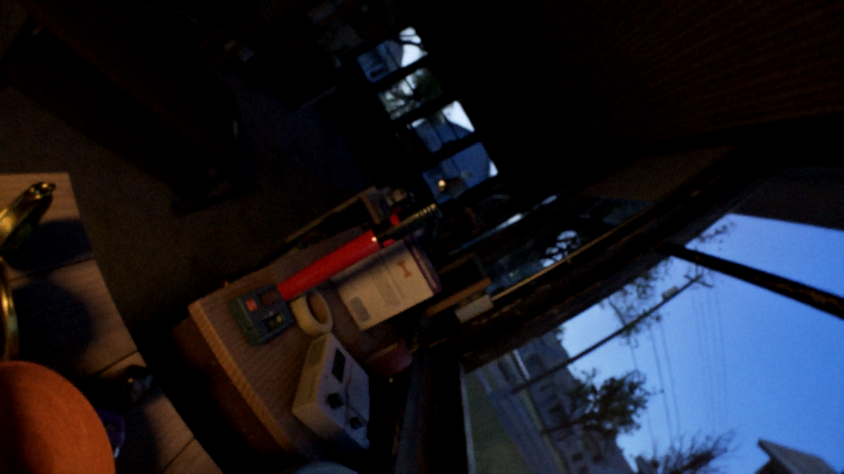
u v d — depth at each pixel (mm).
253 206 2287
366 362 682
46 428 128
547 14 2332
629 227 984
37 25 617
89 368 201
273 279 591
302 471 187
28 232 175
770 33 719
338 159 5455
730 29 911
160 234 1317
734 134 1102
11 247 157
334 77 4061
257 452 429
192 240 1526
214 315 405
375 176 7239
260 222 2285
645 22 1417
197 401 422
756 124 1021
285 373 486
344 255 543
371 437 606
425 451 594
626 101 2069
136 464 195
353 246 542
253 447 428
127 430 207
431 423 706
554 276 989
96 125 931
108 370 220
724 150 1071
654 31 1395
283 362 496
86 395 185
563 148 3733
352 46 4327
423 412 700
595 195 1628
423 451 586
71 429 144
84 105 878
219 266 1652
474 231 1824
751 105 1028
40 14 457
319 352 547
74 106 823
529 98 3872
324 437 465
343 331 751
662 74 1553
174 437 252
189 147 1545
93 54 689
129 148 1098
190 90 1251
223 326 412
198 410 425
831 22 420
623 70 1893
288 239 2507
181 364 414
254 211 2271
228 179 2109
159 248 1278
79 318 212
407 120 7029
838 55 460
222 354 394
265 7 2610
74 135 939
